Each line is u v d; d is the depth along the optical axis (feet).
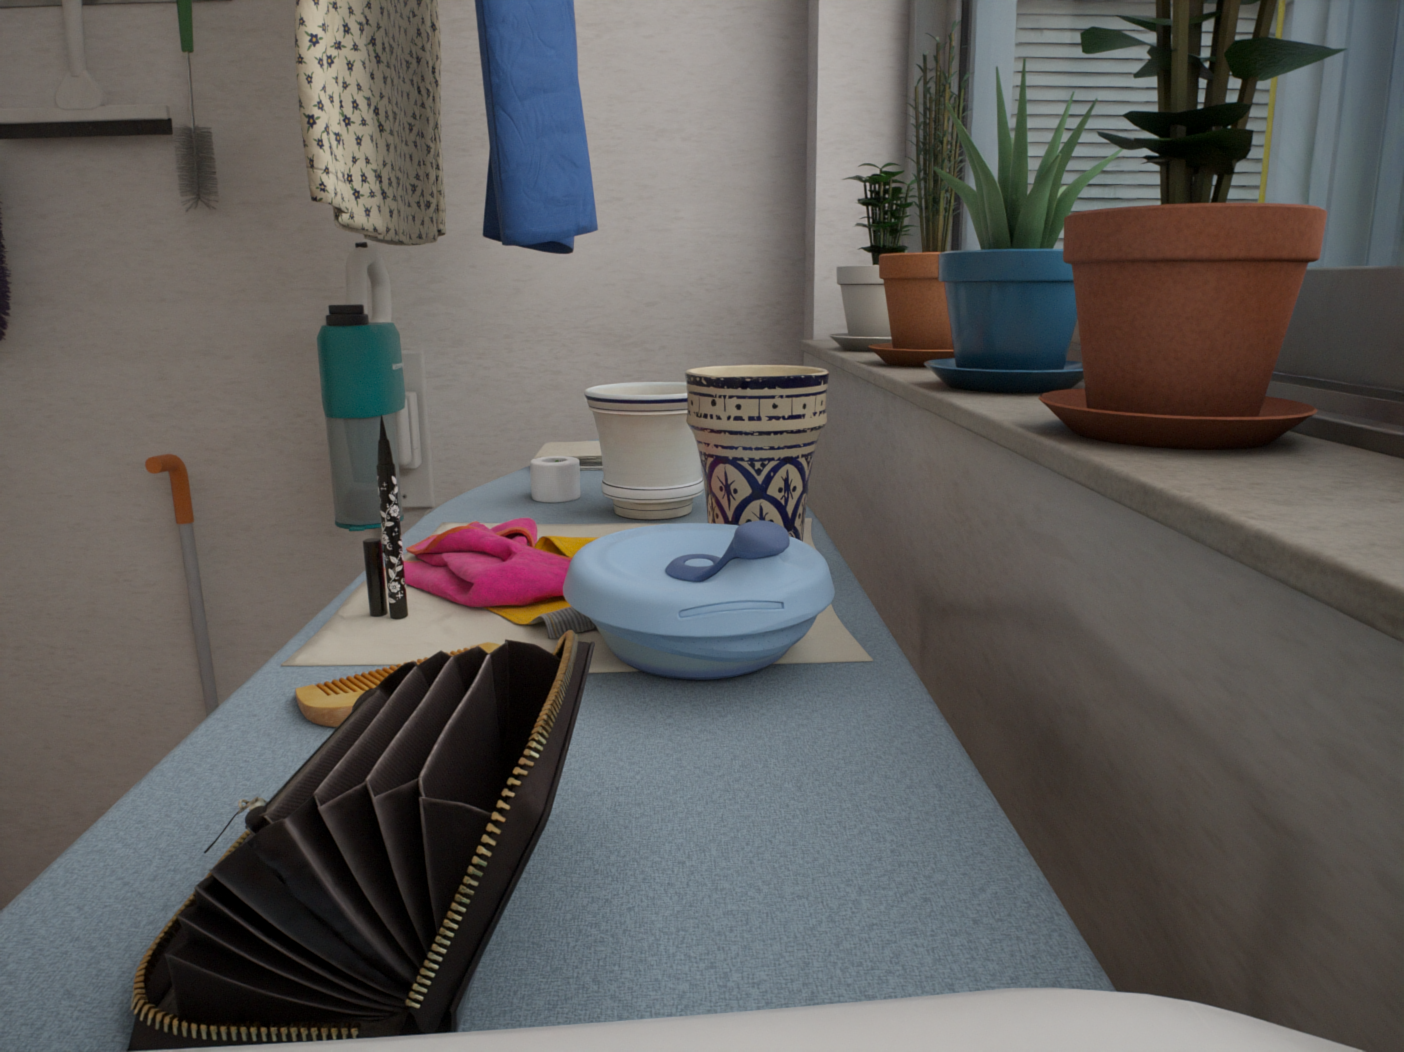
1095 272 1.415
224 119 4.322
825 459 4.029
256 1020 0.780
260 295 4.515
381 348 3.949
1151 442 1.390
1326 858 0.922
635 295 4.566
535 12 2.847
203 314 4.528
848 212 4.187
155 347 4.558
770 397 1.786
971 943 0.894
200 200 4.220
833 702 1.424
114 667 4.944
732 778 1.206
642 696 1.451
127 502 4.736
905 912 0.941
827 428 3.964
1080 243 1.418
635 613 1.405
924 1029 0.217
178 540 4.790
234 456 4.696
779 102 4.376
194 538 4.683
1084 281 1.449
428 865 0.730
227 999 0.768
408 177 3.478
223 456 4.695
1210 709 1.131
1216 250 1.280
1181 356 1.358
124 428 4.647
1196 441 1.360
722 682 1.501
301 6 2.532
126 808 1.137
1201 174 1.399
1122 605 1.358
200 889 0.738
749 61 4.329
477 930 0.724
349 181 2.919
